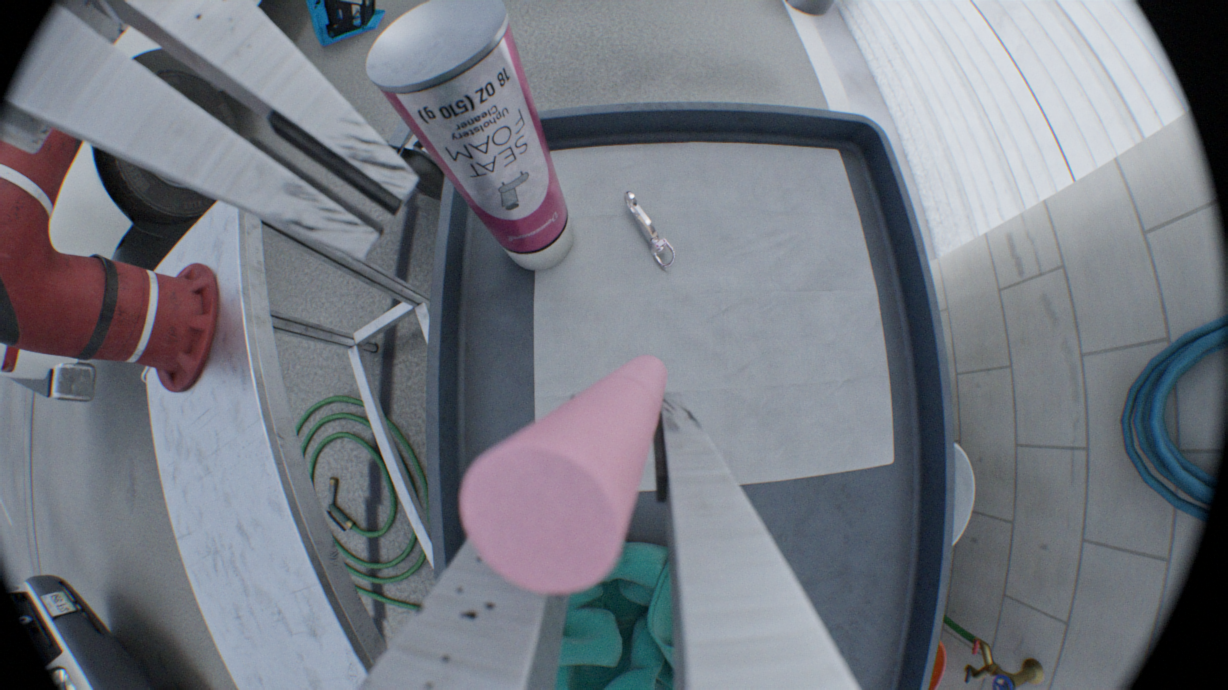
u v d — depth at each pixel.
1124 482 0.282
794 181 0.327
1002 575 0.534
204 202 1.265
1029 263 0.547
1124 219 0.289
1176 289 0.198
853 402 0.286
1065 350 0.457
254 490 0.331
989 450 0.666
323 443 1.136
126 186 0.842
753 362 0.301
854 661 0.240
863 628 0.246
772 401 0.294
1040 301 0.523
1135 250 0.275
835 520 0.271
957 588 0.672
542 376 0.315
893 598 0.248
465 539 0.295
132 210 0.952
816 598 0.259
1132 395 0.267
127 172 0.825
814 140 0.333
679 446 0.072
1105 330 0.356
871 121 0.294
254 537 0.321
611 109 0.316
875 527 0.264
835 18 1.322
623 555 0.251
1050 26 0.382
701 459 0.067
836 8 1.337
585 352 0.316
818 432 0.285
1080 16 0.286
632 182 0.340
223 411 0.354
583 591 0.243
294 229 0.053
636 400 0.057
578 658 0.210
